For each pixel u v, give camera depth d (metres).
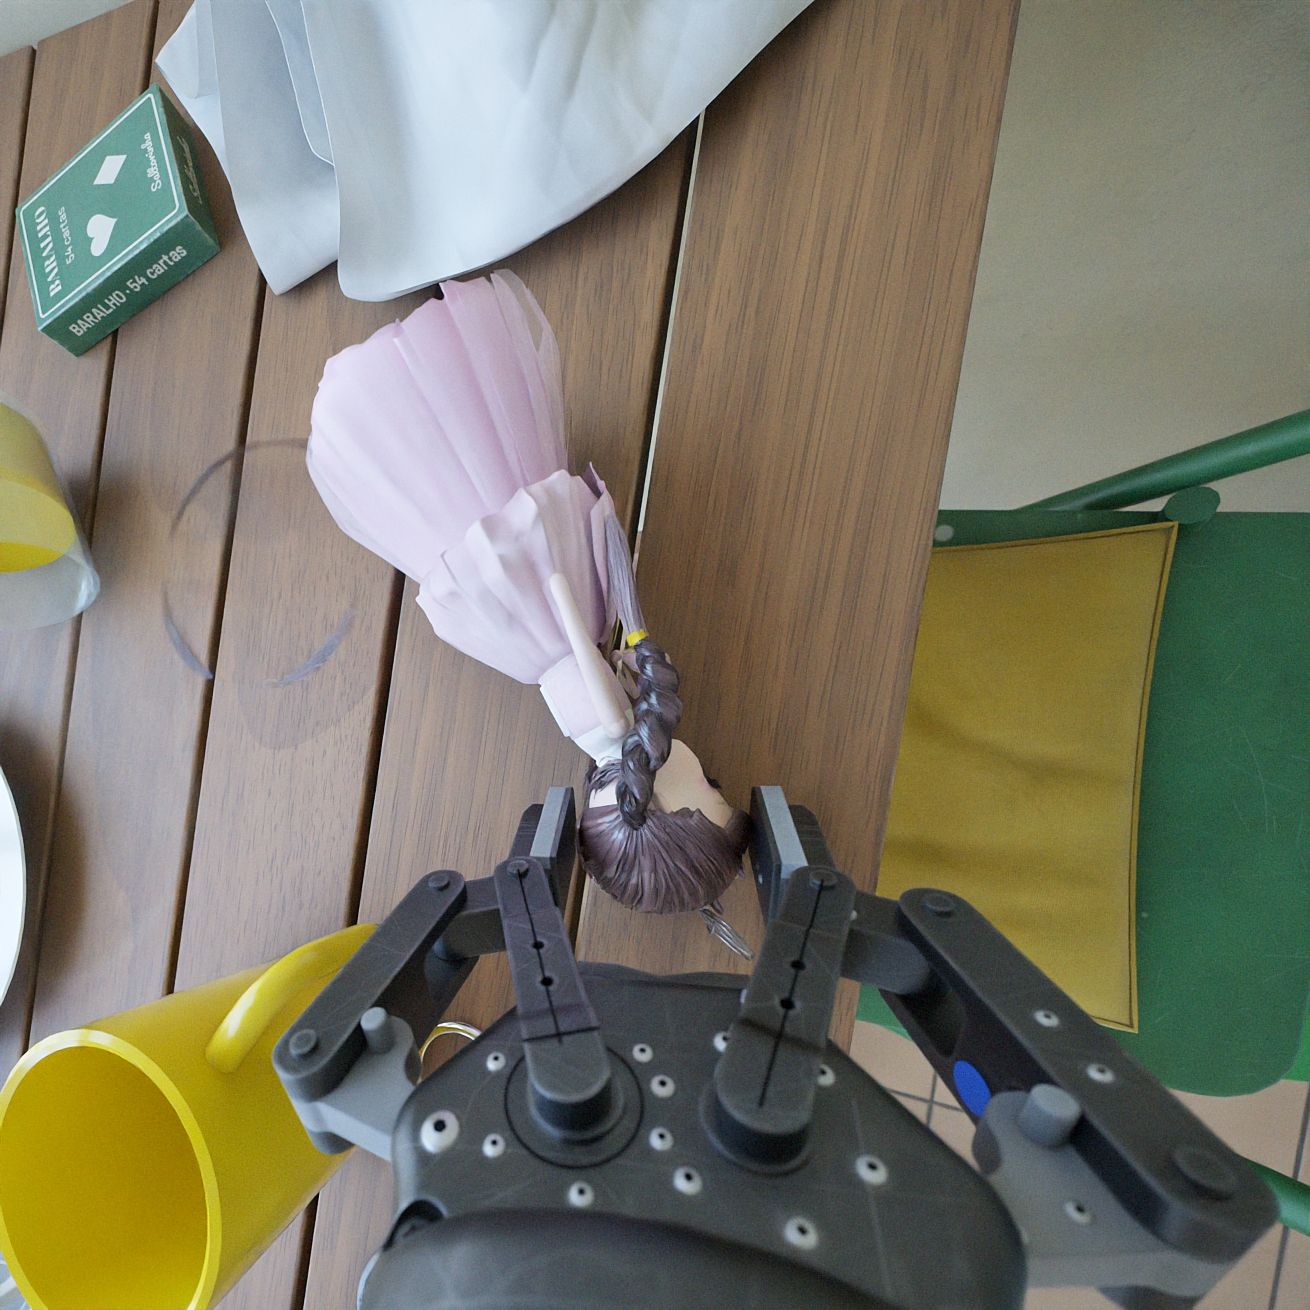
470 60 0.168
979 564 0.371
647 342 0.197
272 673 0.246
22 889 0.264
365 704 0.230
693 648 0.190
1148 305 0.397
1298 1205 0.271
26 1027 0.294
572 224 0.207
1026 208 0.348
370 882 0.228
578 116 0.173
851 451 0.176
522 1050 0.101
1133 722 0.348
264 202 0.222
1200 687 0.359
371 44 0.187
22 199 0.308
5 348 0.310
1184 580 0.362
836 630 0.176
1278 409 0.469
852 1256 0.070
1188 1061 0.356
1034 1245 0.074
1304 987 0.340
